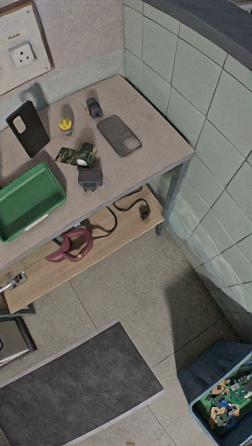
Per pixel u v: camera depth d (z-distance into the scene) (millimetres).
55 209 571
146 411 1055
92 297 1277
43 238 545
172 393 1090
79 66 645
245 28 346
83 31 546
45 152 632
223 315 1236
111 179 599
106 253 1060
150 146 636
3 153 636
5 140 654
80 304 1262
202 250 1063
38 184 594
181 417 1039
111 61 693
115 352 1170
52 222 559
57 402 1062
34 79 594
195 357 1159
